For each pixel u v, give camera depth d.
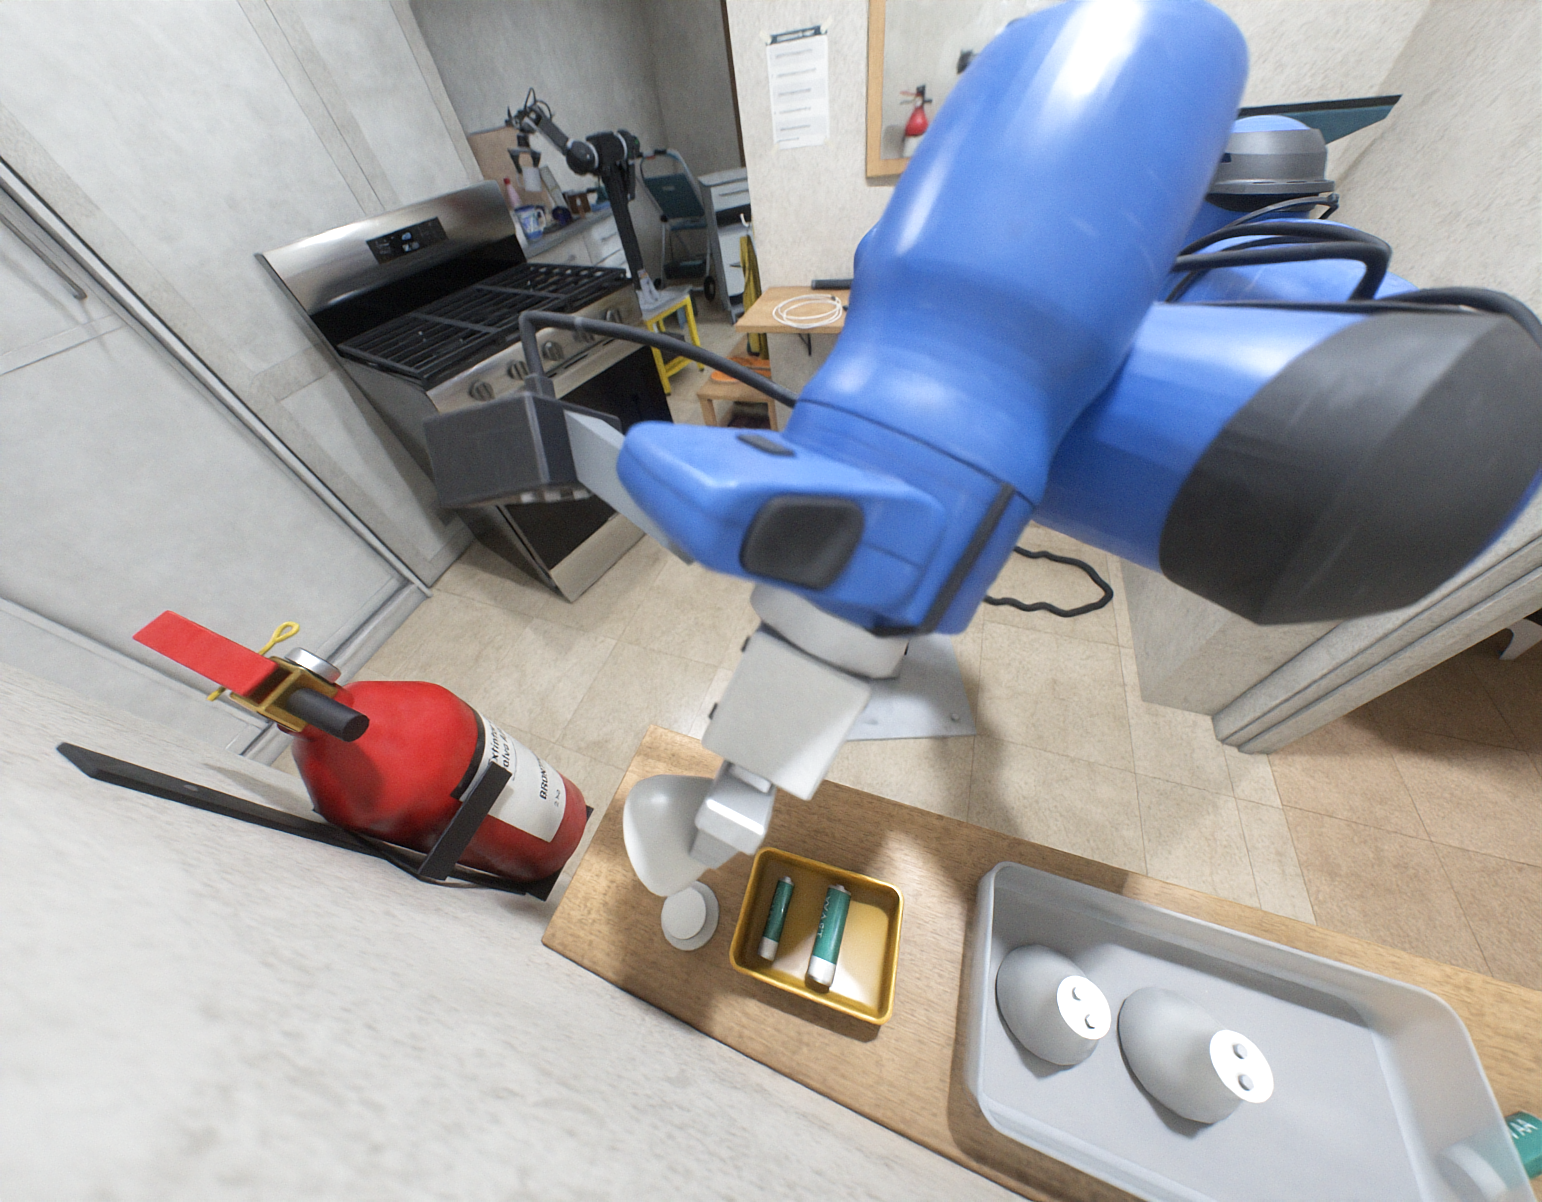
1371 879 0.965
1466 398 0.103
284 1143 0.072
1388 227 0.745
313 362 1.480
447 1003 0.150
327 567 1.624
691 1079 0.181
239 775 0.358
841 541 0.115
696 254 4.388
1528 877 0.924
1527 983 0.827
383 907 0.217
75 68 0.969
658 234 3.883
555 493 0.175
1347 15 0.761
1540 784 1.024
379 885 0.251
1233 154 0.334
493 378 1.286
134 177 1.075
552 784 0.450
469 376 1.235
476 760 0.347
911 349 0.124
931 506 0.120
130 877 0.129
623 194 2.295
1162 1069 0.205
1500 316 0.109
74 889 0.110
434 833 0.333
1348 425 0.112
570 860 1.224
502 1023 0.155
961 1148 0.214
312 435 1.516
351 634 1.733
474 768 0.344
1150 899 0.266
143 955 0.099
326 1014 0.112
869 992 0.256
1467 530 0.108
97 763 0.196
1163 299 0.302
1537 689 1.156
